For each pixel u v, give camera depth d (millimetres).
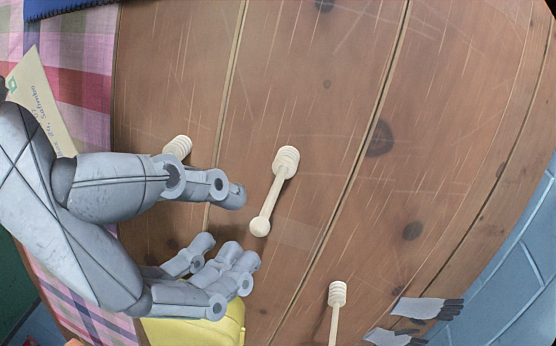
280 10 212
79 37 260
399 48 203
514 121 427
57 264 98
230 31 230
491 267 672
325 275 329
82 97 295
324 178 273
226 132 276
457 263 615
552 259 413
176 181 143
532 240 516
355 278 321
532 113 402
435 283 659
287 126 259
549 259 424
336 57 220
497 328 528
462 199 243
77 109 305
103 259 108
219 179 173
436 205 254
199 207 326
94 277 105
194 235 348
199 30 235
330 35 213
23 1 238
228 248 211
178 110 277
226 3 218
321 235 304
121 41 255
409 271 298
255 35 227
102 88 283
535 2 290
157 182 131
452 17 174
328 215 291
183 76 259
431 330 866
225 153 287
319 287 340
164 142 298
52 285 572
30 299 1435
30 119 93
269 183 290
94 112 300
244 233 328
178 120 282
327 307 355
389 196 264
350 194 274
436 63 197
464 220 559
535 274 461
